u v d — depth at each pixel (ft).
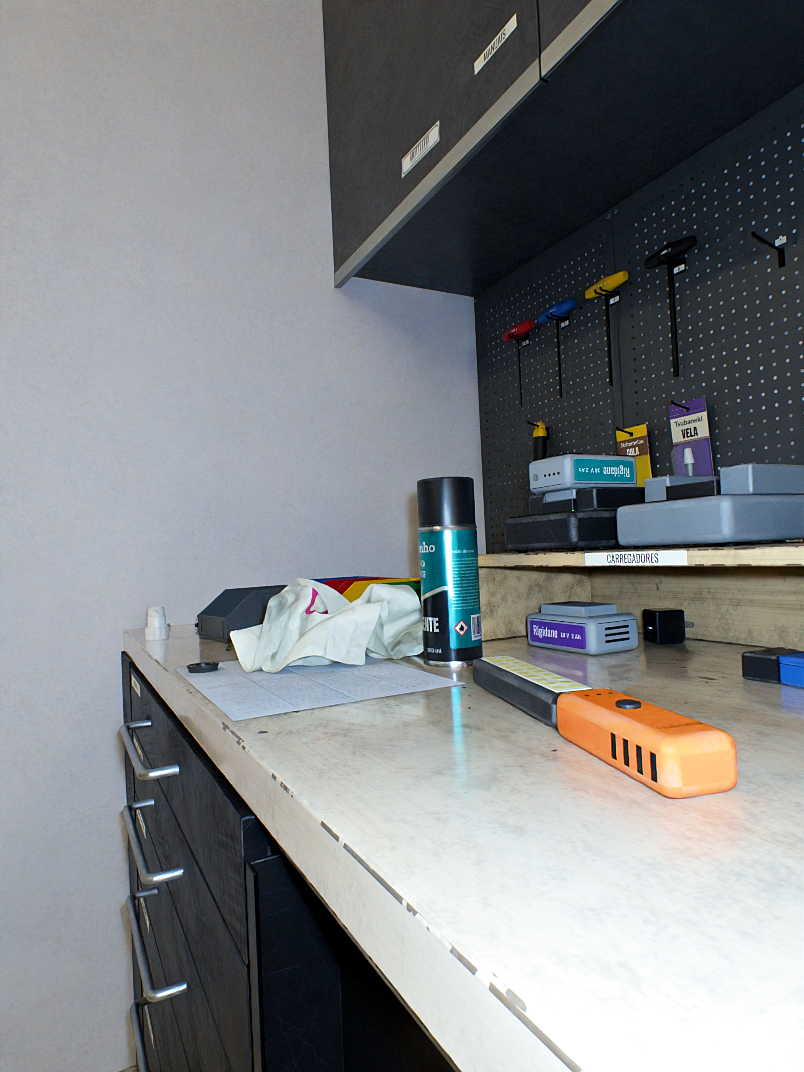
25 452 3.871
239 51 4.571
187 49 4.404
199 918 1.888
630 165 3.619
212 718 1.717
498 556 2.573
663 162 3.605
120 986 3.997
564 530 2.402
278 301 4.633
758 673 1.813
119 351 4.133
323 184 4.829
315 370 4.743
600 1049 0.524
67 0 4.071
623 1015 0.561
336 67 4.662
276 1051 1.339
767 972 0.608
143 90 4.261
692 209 3.548
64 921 3.872
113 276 4.133
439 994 0.698
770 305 3.181
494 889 0.777
